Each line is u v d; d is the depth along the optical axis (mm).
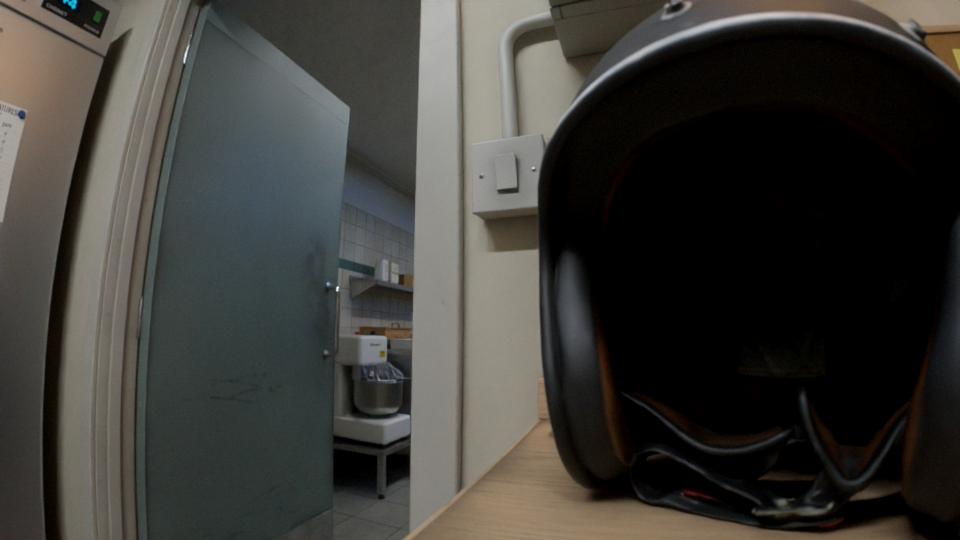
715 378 260
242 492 1154
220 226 1208
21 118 855
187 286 1081
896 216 155
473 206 501
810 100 126
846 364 205
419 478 480
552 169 207
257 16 1965
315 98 1684
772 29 112
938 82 91
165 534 889
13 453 758
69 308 985
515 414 467
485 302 510
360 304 3546
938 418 87
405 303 4255
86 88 1023
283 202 1479
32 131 884
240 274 1269
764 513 139
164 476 926
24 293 849
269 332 1362
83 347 912
